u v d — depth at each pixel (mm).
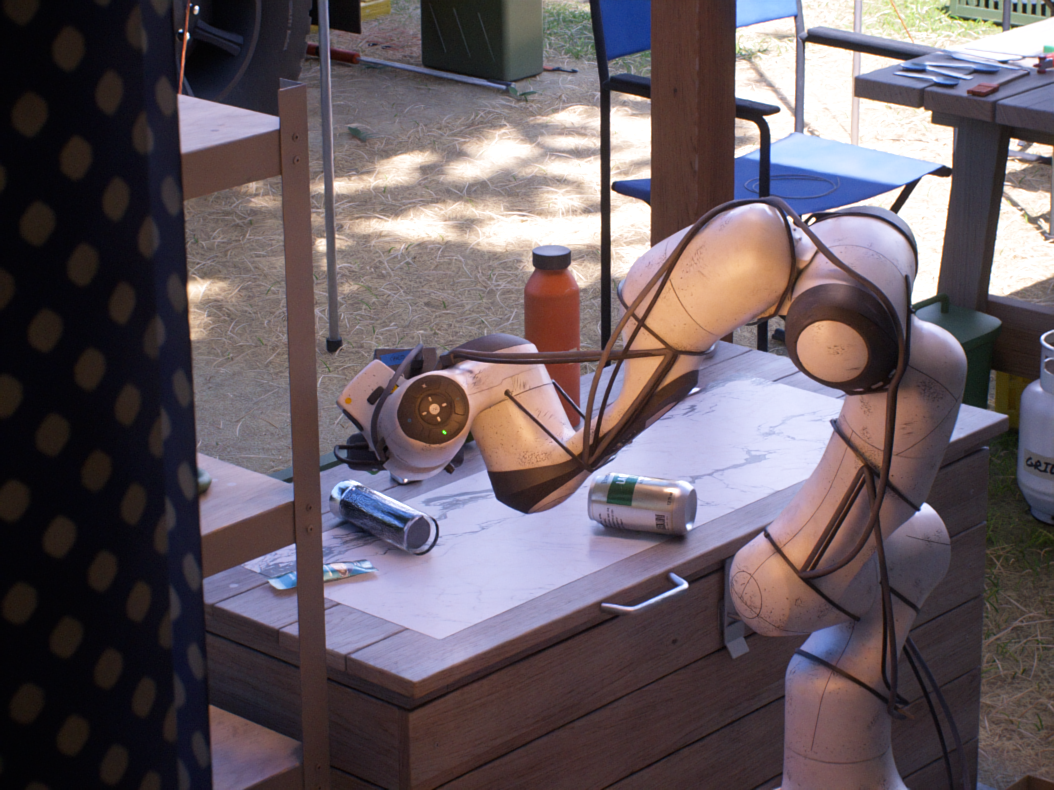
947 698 4093
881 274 2857
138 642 839
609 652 3516
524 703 3418
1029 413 5229
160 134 855
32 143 773
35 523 798
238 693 3471
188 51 7604
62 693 817
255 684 3445
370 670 3283
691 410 4052
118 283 807
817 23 9210
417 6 9492
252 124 3082
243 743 3333
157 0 841
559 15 9352
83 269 794
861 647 3097
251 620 3404
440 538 3625
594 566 3538
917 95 5197
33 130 772
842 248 2878
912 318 2912
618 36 5700
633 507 3605
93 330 801
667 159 4345
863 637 3099
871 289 2830
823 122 8044
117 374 812
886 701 3101
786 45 8851
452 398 2994
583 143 7863
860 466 2954
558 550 3586
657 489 3603
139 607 837
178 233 858
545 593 3464
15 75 764
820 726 3094
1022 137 5348
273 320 6448
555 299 3923
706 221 2905
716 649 3673
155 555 842
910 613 3090
